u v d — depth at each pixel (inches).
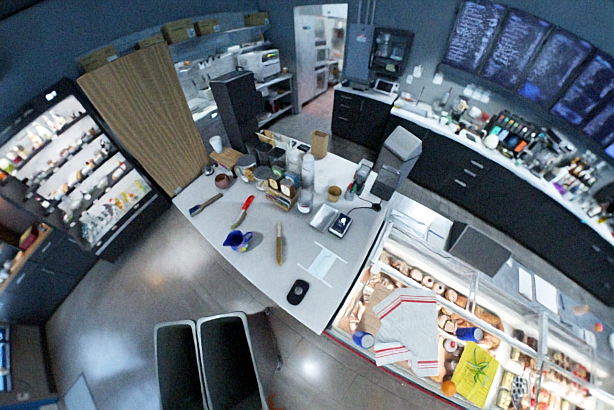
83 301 54.67
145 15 44.84
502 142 44.02
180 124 35.67
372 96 78.06
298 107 134.97
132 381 37.31
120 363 40.71
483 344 21.51
